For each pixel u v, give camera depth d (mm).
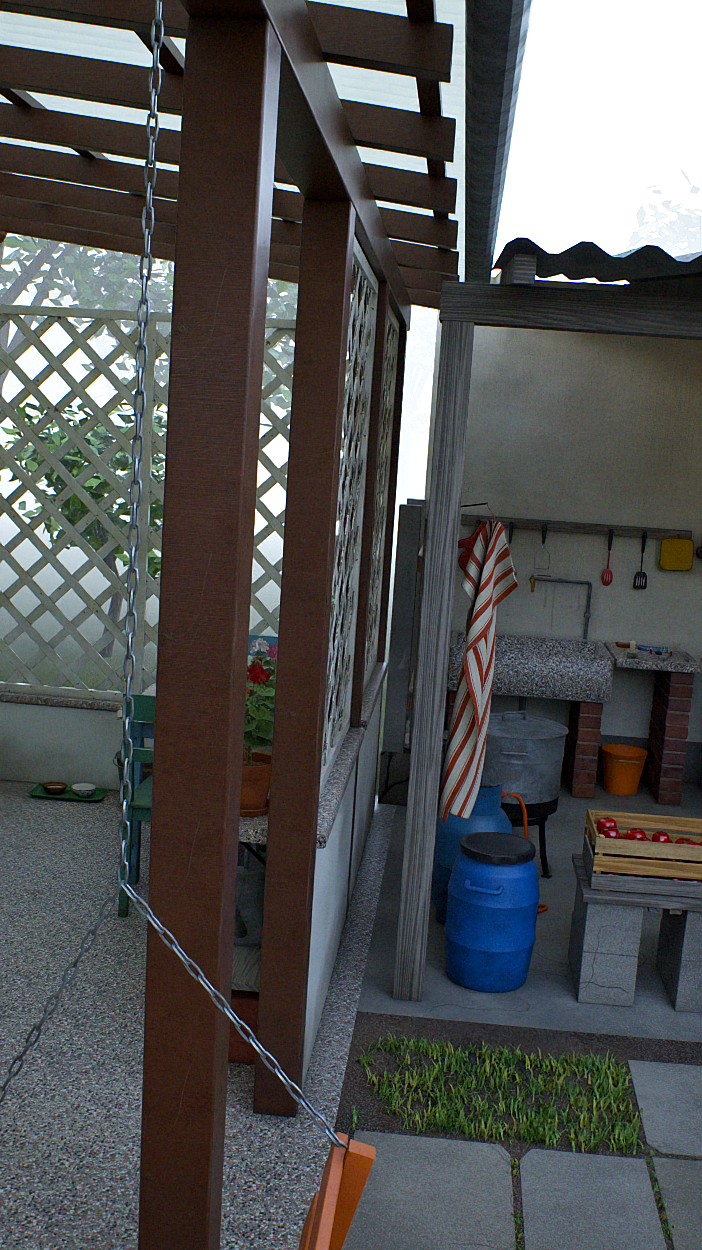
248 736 3321
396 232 4091
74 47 2926
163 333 12923
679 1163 3154
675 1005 4065
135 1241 2707
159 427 9633
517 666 6484
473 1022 3903
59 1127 3141
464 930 4114
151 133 3488
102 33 2768
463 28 2284
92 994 3915
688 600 6911
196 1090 1908
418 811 3928
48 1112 3208
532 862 4170
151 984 1887
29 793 5958
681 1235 2847
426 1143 3185
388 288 4351
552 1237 2817
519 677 6492
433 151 2822
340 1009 3935
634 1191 3019
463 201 3926
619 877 4045
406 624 6115
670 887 4035
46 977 4012
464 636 6993
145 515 5993
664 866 4026
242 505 1767
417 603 6921
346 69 2729
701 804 6626
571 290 3650
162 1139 1926
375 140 2829
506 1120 3326
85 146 3509
